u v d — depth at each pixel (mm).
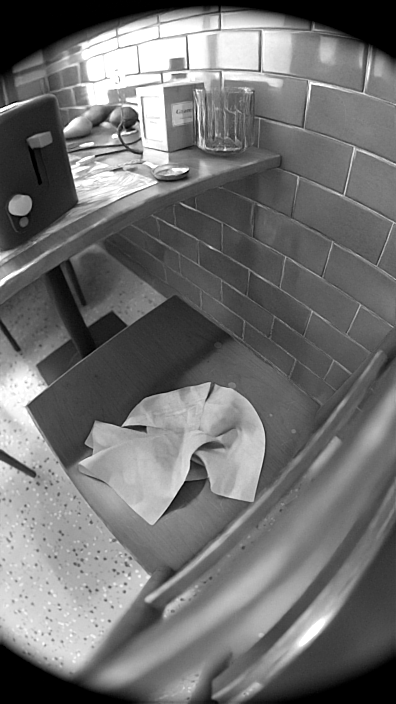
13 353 1175
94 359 585
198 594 116
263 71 375
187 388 529
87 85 708
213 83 461
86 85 711
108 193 396
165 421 498
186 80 493
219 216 749
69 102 848
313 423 503
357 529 234
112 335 1196
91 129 731
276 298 790
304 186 512
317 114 381
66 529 788
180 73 485
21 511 807
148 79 551
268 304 829
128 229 1178
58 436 494
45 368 1113
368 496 81
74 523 802
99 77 645
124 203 375
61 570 708
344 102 331
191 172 430
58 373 1100
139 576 718
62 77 752
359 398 284
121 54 522
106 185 416
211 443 447
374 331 600
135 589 693
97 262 1491
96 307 1304
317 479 128
